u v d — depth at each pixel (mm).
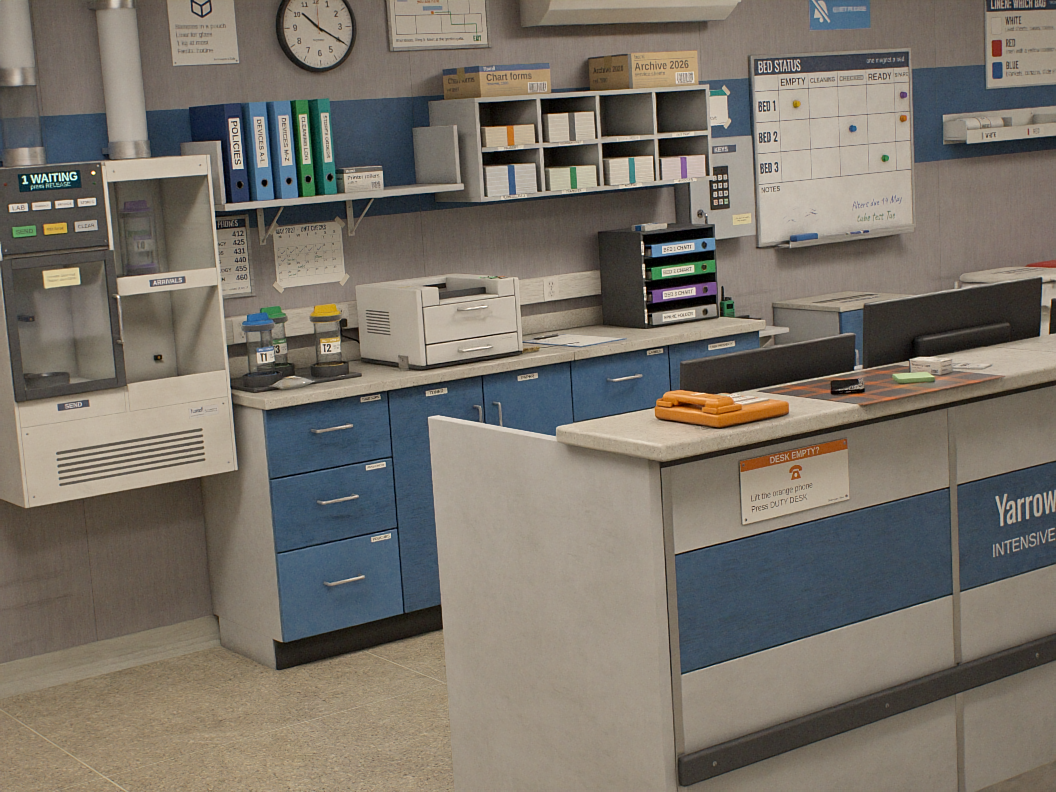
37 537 5830
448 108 6430
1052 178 8577
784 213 7577
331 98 6304
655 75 6775
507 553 3902
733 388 4016
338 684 5681
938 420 3927
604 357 6443
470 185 6386
